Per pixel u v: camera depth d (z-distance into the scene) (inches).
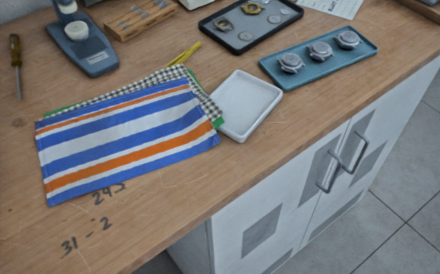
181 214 21.34
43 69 28.70
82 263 19.72
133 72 28.39
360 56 28.48
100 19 32.41
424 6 31.63
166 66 28.28
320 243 55.81
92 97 26.88
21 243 20.41
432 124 69.14
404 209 58.97
